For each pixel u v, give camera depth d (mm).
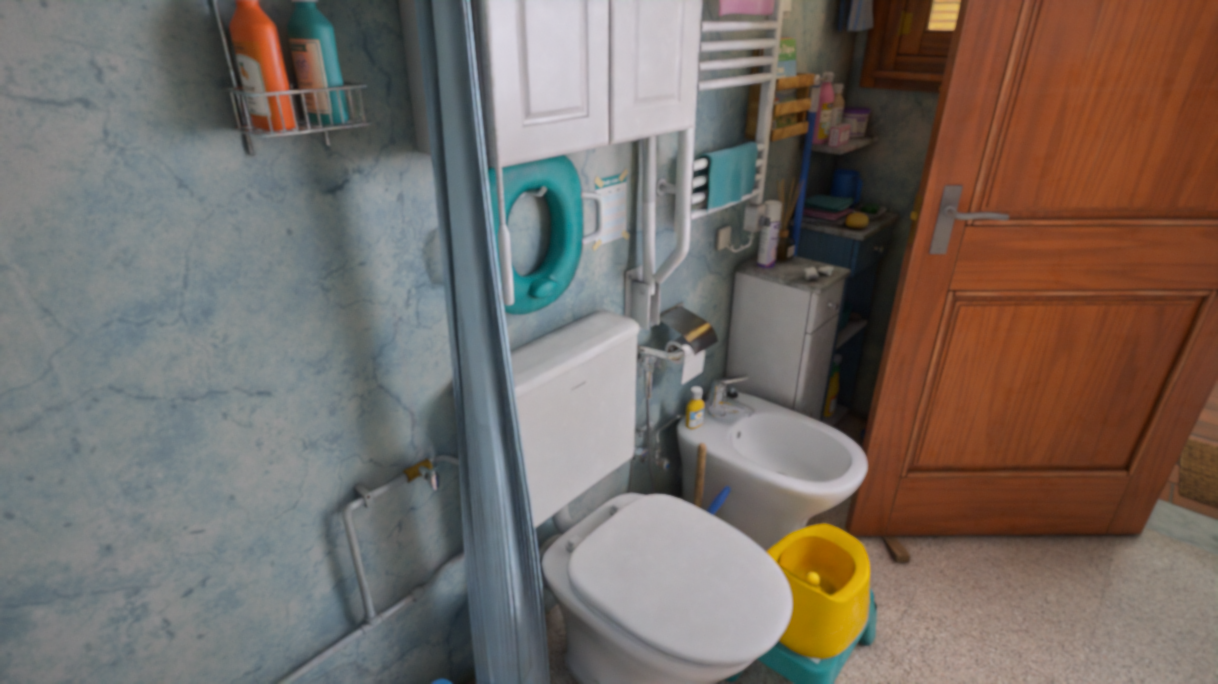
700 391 1824
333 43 811
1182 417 1815
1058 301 1662
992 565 1910
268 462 1008
